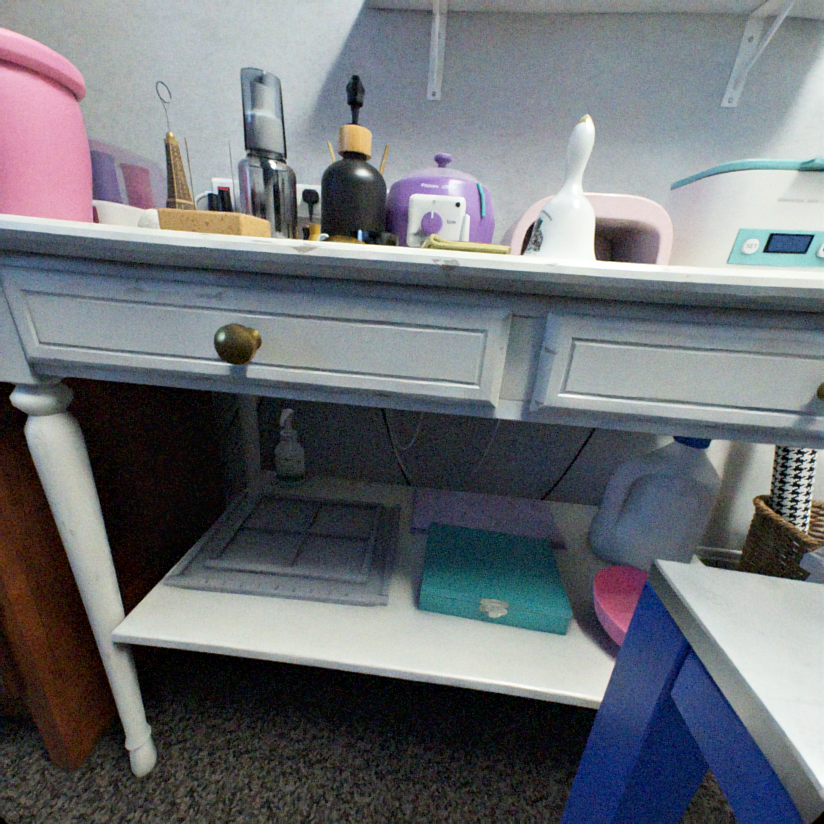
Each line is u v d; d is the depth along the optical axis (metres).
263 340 0.291
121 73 0.658
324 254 0.250
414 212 0.449
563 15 0.579
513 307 0.275
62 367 0.327
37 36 0.651
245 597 0.501
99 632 0.447
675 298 0.246
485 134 0.637
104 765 0.560
